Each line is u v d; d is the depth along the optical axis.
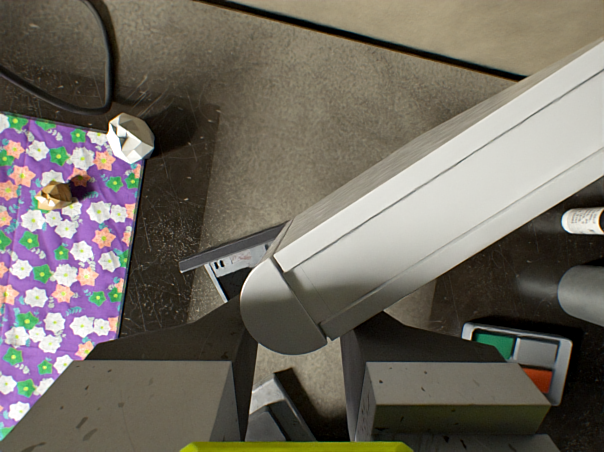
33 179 0.357
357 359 0.082
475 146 0.079
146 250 0.377
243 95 0.380
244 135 0.382
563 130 0.081
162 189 0.375
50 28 0.352
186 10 0.367
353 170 0.400
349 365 0.094
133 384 0.065
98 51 0.359
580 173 0.081
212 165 0.380
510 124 0.079
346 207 0.082
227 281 0.381
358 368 0.080
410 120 0.405
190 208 0.380
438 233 0.085
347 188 0.163
